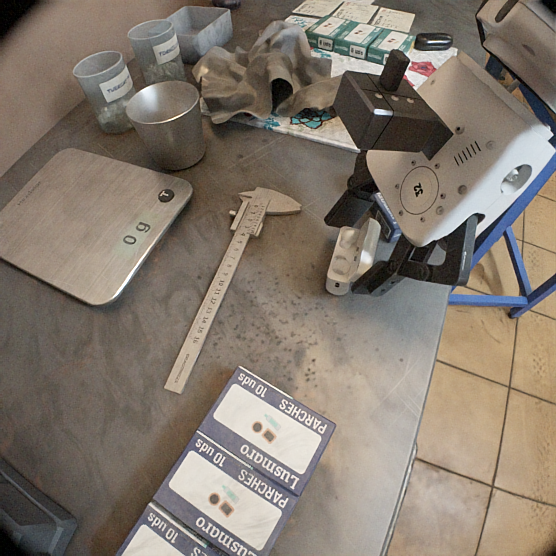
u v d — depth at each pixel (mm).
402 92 168
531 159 166
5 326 303
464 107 178
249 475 220
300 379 275
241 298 313
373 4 645
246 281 322
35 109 430
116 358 287
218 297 309
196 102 344
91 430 257
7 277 331
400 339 290
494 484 938
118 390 273
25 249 326
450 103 186
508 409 1046
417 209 210
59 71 440
